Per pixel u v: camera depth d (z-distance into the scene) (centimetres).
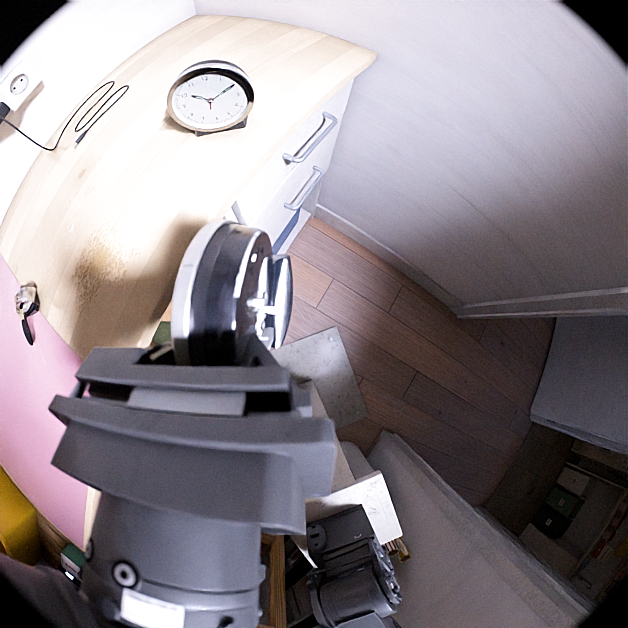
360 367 119.0
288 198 54.2
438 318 124.3
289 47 26.2
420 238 86.7
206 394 6.3
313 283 116.8
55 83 12.6
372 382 119.6
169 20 20.6
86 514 21.3
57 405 5.1
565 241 40.0
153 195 24.1
